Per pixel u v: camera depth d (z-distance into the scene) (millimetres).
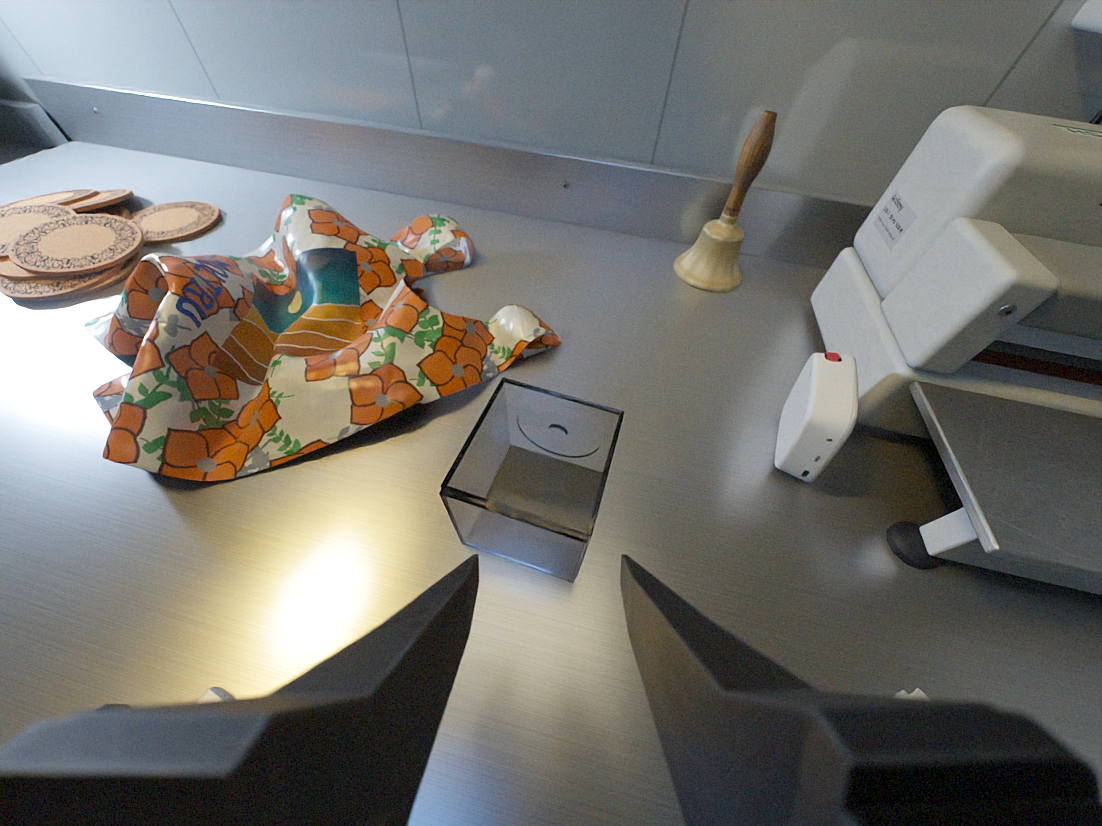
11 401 282
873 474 291
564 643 209
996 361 259
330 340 319
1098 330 212
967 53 333
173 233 427
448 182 502
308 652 199
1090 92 333
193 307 264
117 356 316
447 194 514
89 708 179
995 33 321
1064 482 213
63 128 568
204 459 254
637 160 457
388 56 433
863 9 328
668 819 169
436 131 472
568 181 467
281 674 192
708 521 259
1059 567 185
